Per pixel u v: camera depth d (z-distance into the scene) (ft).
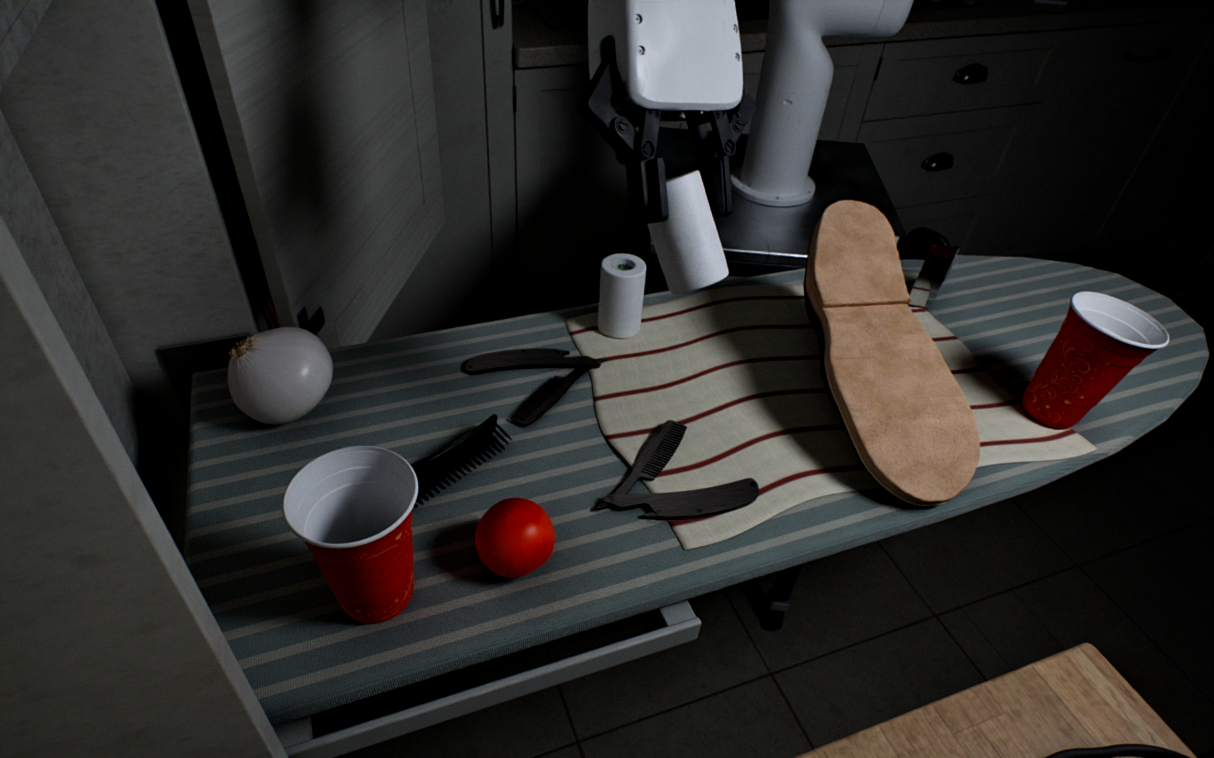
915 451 1.986
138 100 1.833
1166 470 6.393
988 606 5.282
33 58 1.707
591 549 1.850
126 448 2.140
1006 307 2.756
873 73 5.878
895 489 1.962
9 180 1.716
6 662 0.983
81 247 2.007
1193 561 5.676
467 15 4.589
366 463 1.602
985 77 6.193
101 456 0.832
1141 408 2.363
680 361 2.419
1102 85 6.880
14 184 1.740
